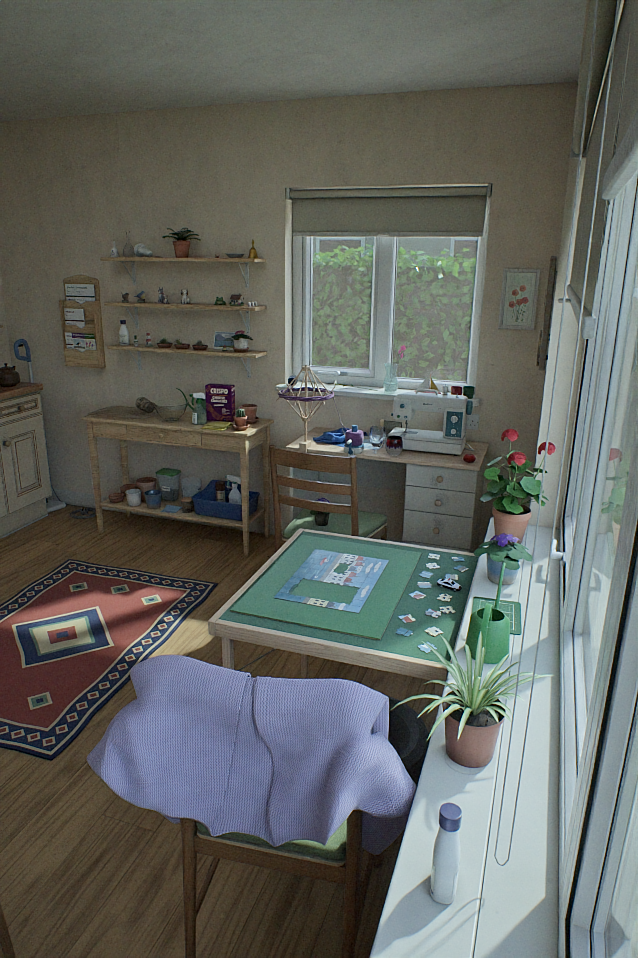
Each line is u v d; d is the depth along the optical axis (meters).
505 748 1.312
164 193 3.821
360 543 2.412
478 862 1.058
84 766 2.269
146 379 4.218
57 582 3.552
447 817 0.956
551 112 3.077
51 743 2.361
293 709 1.218
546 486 2.394
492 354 3.479
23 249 4.244
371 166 3.408
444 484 3.265
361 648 1.752
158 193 3.833
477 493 3.349
